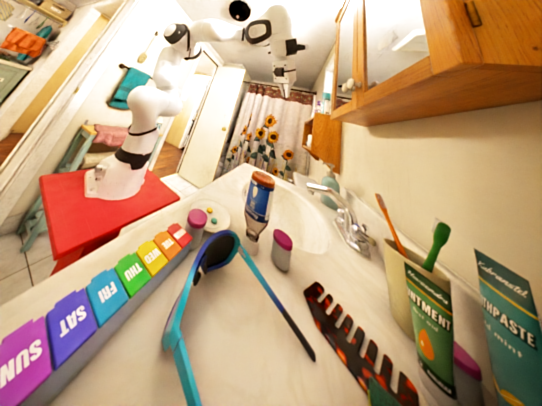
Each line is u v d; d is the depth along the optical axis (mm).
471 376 156
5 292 602
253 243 258
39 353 97
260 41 489
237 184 529
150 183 564
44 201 359
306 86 2704
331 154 827
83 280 156
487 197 222
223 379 124
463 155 260
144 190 512
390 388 147
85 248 387
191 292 175
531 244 178
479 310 197
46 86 1970
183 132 3474
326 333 175
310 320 186
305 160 1691
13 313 123
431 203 300
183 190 1739
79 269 163
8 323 118
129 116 1310
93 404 98
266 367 138
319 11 1159
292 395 127
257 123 2131
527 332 129
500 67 161
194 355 131
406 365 173
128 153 469
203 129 2218
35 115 1922
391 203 403
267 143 1900
